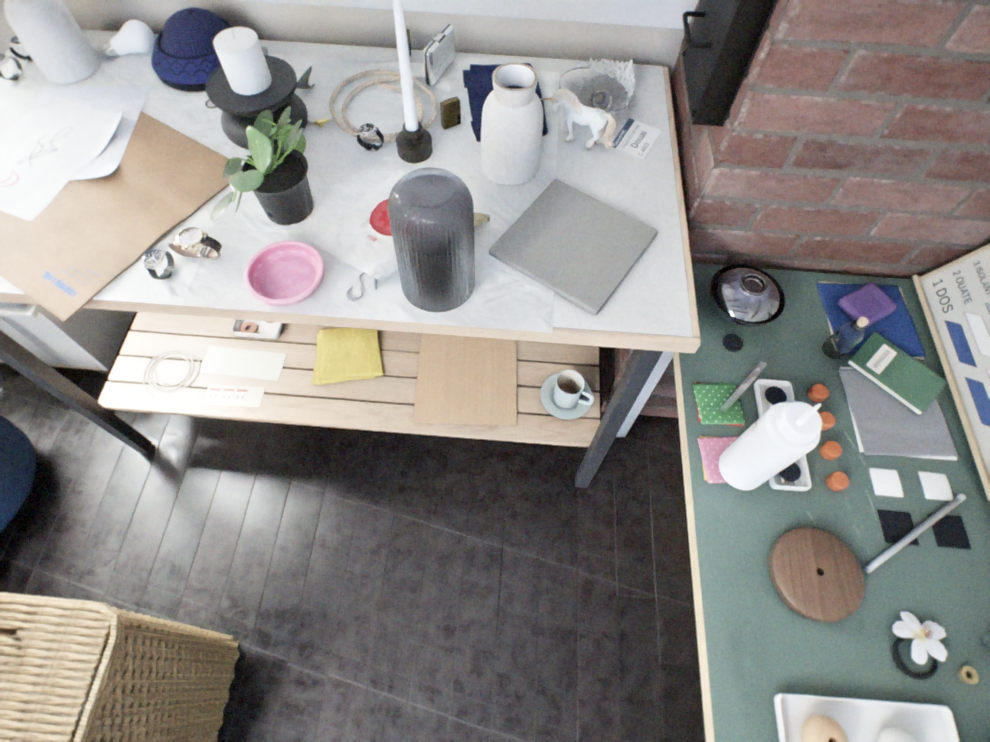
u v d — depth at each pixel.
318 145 1.083
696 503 0.892
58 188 1.004
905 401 0.972
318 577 1.546
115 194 1.000
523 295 0.926
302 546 1.583
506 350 1.602
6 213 0.980
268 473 1.681
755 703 0.763
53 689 0.897
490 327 0.896
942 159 0.890
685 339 0.893
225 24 1.179
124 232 0.960
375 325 0.914
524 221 0.985
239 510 1.627
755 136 0.880
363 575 1.550
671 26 1.166
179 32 1.093
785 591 0.814
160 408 1.501
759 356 1.022
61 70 1.127
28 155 1.044
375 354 1.580
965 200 0.960
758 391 0.970
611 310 0.917
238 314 0.916
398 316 0.902
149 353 1.579
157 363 1.562
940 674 0.783
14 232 0.960
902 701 0.767
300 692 1.416
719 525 0.876
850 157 0.902
